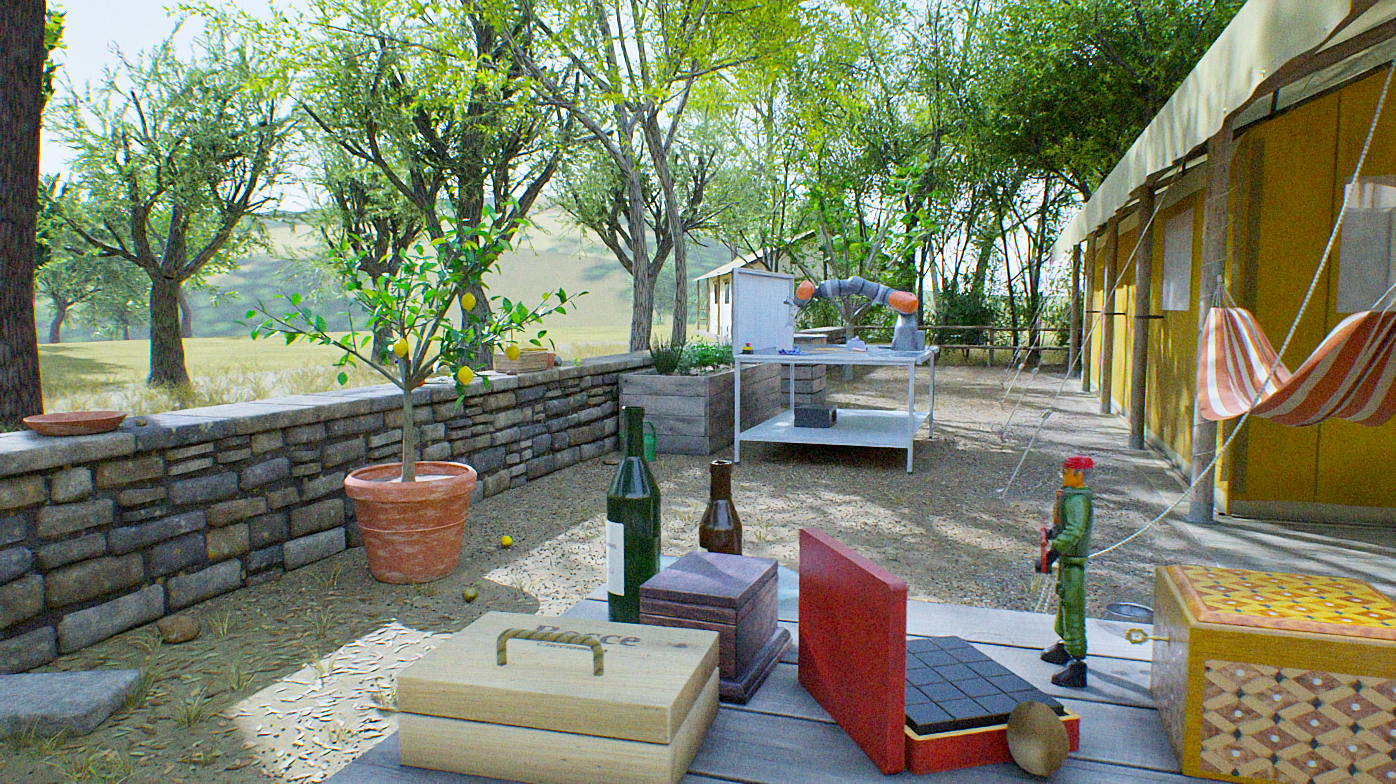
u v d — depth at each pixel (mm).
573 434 6663
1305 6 2304
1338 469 4915
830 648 971
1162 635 975
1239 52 2947
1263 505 5036
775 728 948
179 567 3505
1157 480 6131
